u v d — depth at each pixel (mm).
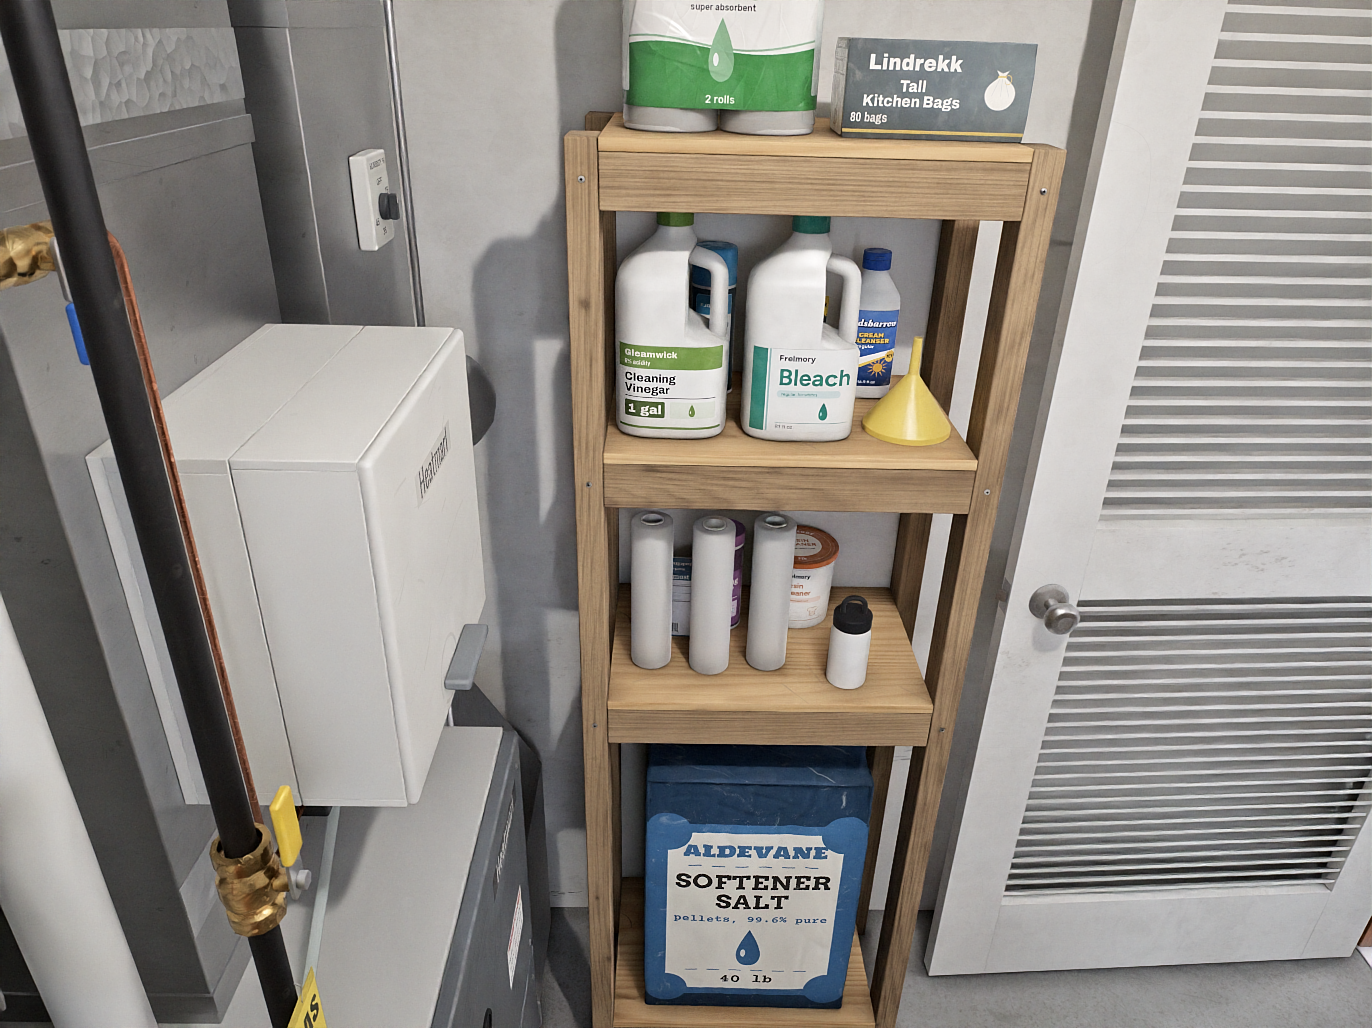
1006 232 1126
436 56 1294
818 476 1222
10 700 580
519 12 1271
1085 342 1315
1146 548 1478
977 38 1292
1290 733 1684
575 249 1086
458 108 1325
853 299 1207
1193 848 2002
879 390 1398
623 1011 1738
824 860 1573
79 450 657
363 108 1152
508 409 1531
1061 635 1545
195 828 830
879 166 1049
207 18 824
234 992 911
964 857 1767
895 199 1065
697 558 1361
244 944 925
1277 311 1331
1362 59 1189
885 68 1054
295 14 934
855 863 1577
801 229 1160
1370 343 1348
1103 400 1357
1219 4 1129
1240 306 1314
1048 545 1464
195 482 673
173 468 627
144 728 746
